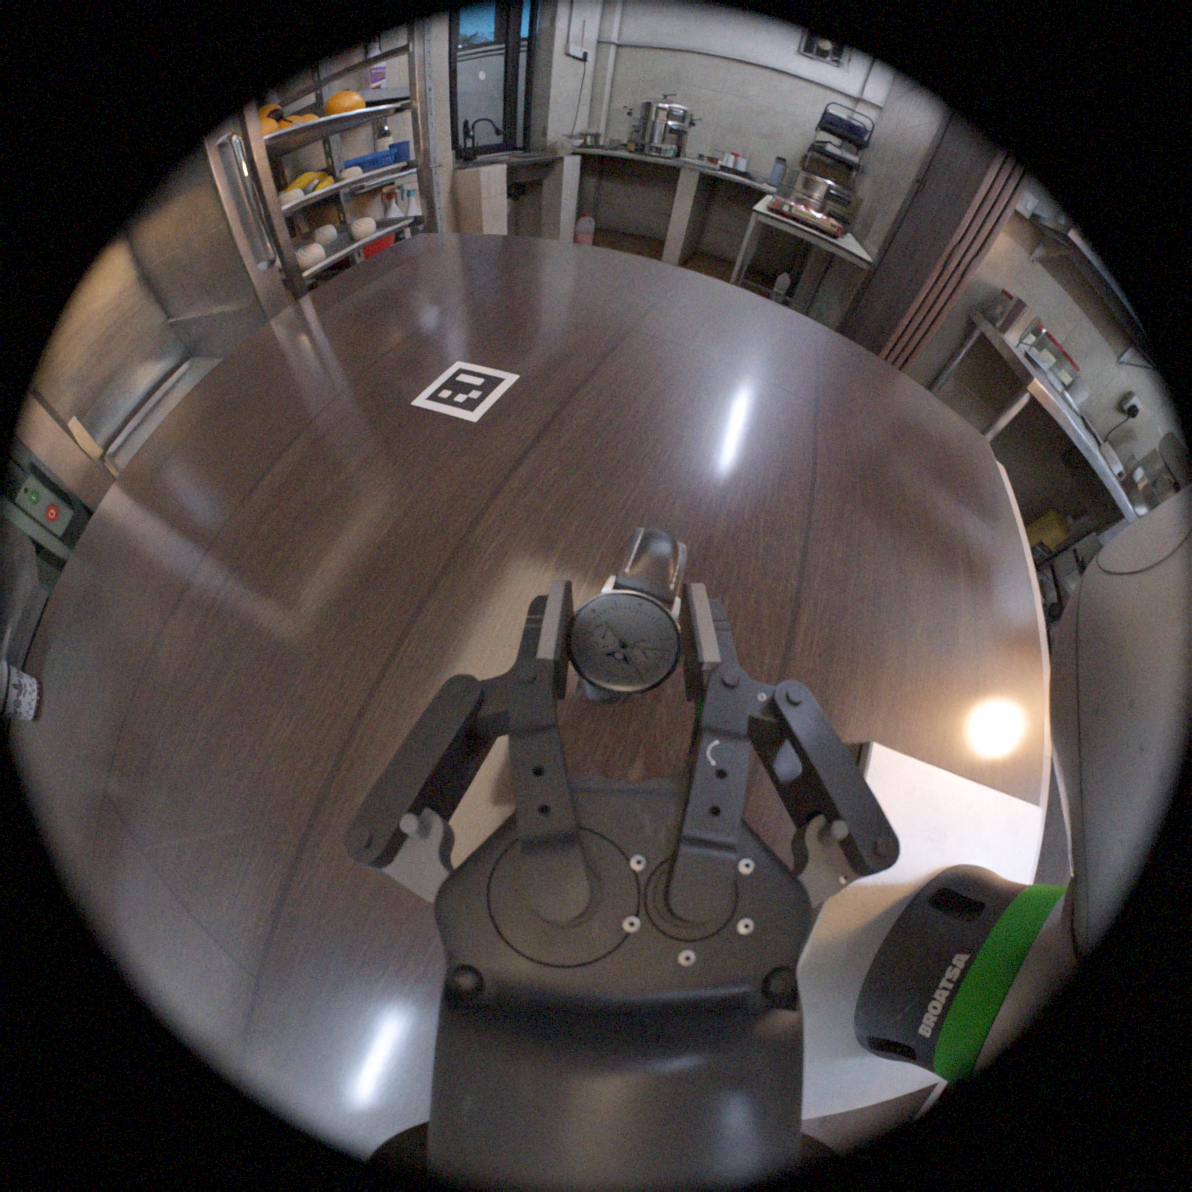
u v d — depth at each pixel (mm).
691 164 1334
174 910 97
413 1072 92
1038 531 984
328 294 363
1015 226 315
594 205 2176
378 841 69
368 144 576
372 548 215
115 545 187
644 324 343
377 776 166
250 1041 68
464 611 206
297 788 155
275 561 204
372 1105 69
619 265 418
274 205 268
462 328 317
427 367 287
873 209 878
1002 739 202
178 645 170
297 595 197
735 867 60
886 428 330
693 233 1955
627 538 233
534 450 255
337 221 748
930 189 376
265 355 299
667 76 984
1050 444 784
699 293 400
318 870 139
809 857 71
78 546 177
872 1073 84
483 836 162
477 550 221
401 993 118
